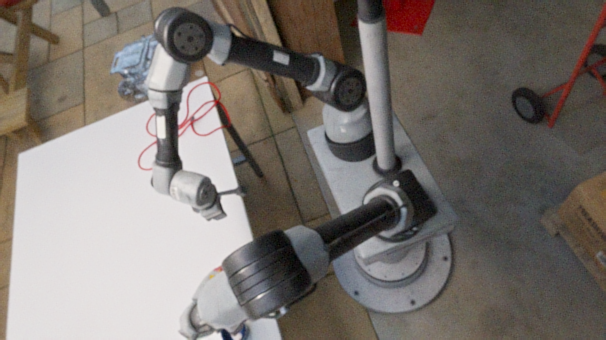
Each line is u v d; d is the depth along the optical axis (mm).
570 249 1812
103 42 3272
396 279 1768
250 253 594
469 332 1737
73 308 1310
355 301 1897
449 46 2514
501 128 2170
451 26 2589
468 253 1895
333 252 714
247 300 593
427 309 1815
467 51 2466
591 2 2451
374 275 1796
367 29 787
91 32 3376
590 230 1598
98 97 2966
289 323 1911
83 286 1342
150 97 955
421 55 2525
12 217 2581
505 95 2263
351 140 1259
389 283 1805
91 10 3536
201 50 931
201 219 1372
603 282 1619
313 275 655
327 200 2178
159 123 987
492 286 1805
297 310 1933
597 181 1549
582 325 1664
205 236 1337
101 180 1547
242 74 2772
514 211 1944
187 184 1024
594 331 1646
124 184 1514
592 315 1674
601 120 2067
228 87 2740
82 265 1382
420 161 1253
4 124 2349
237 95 2687
